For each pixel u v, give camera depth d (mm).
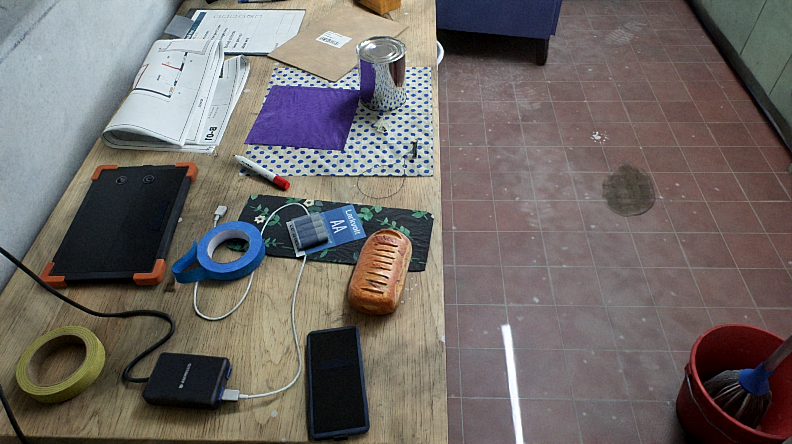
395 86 1125
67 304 857
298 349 789
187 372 743
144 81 1136
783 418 1375
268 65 1302
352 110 1168
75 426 726
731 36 2486
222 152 1093
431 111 1161
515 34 2502
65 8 1048
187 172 1031
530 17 2423
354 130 1125
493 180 2111
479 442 1446
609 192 2046
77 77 1086
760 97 2377
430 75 1254
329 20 1421
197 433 715
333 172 1041
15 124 921
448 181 2114
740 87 2470
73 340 803
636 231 1919
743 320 1669
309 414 728
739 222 1933
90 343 780
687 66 2594
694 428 1394
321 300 849
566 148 2224
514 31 2492
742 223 1930
